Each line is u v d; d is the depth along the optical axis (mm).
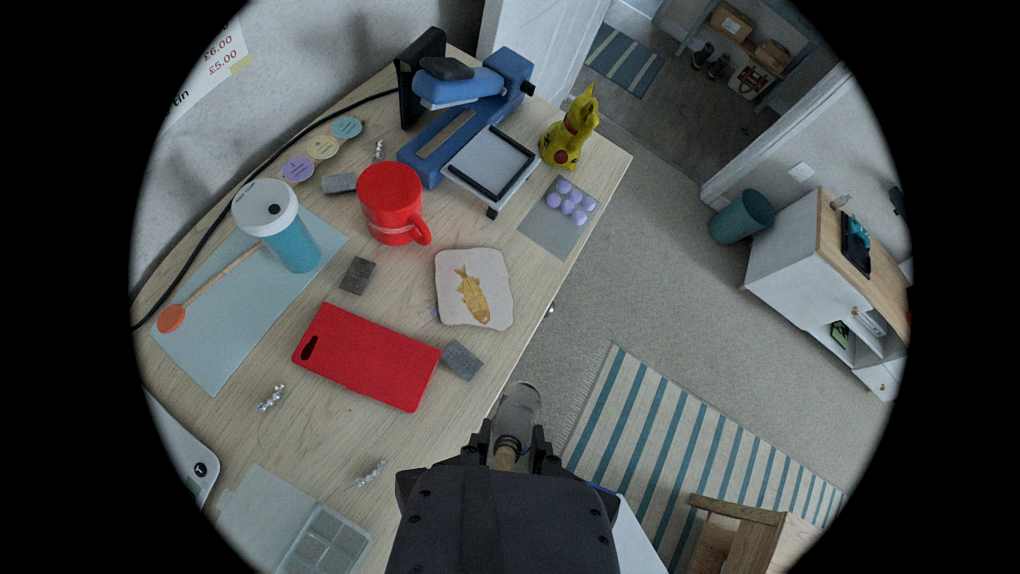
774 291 1474
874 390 1560
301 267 429
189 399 357
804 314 1475
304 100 512
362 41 542
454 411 436
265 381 391
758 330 1615
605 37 2186
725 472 1310
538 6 729
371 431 403
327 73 520
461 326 477
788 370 1580
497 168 531
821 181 1400
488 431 239
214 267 417
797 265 1300
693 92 2217
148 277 402
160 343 365
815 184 1428
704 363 1468
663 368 1409
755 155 1478
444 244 514
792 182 1487
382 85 594
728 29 2047
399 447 405
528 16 719
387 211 409
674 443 1302
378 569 351
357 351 414
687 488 1249
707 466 1300
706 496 1168
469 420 437
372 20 530
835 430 1535
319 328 412
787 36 2013
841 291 1265
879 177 1208
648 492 1210
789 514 840
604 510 161
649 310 1492
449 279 487
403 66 462
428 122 588
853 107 1083
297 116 520
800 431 1475
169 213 392
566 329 1363
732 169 1610
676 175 1849
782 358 1596
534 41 855
